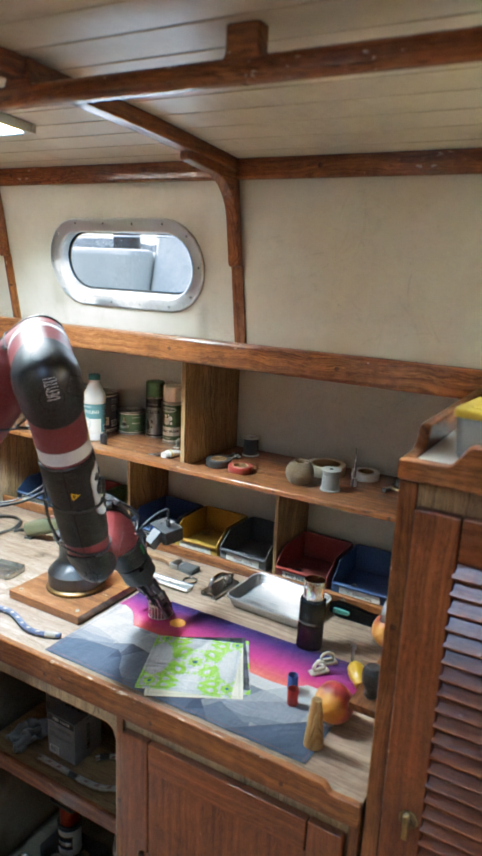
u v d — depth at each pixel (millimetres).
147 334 1636
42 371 1013
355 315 1362
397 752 980
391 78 867
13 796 1786
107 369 2206
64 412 1042
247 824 1166
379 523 1816
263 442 1954
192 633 1492
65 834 1750
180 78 778
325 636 1506
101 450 1862
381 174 1228
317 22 716
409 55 648
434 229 1227
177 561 1813
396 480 1714
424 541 898
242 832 1176
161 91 802
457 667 907
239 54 738
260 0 673
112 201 1576
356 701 1095
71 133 1297
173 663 1371
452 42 626
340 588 1684
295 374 1450
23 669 1392
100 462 2301
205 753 1173
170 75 784
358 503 1528
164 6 703
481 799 934
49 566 1634
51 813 1932
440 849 977
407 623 933
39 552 1867
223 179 1345
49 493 1144
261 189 1374
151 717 1225
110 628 1499
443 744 941
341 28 727
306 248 1367
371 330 1355
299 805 1113
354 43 674
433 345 1301
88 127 1242
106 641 1448
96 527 1191
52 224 1694
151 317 1633
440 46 632
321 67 694
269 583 1720
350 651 1452
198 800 1216
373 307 1337
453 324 1268
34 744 1663
